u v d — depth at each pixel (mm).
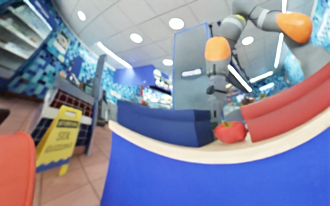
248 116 171
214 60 466
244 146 100
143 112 200
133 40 2166
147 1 1698
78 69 988
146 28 2019
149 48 2392
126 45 2239
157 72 2663
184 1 1819
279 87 5108
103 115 861
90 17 1598
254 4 736
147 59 2676
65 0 1107
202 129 184
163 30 2115
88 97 444
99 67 1102
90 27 1740
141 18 1864
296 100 155
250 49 3089
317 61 351
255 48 3115
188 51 990
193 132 157
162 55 2621
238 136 148
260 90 5413
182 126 173
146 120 179
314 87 151
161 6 1799
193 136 147
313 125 68
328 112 70
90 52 2148
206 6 1951
